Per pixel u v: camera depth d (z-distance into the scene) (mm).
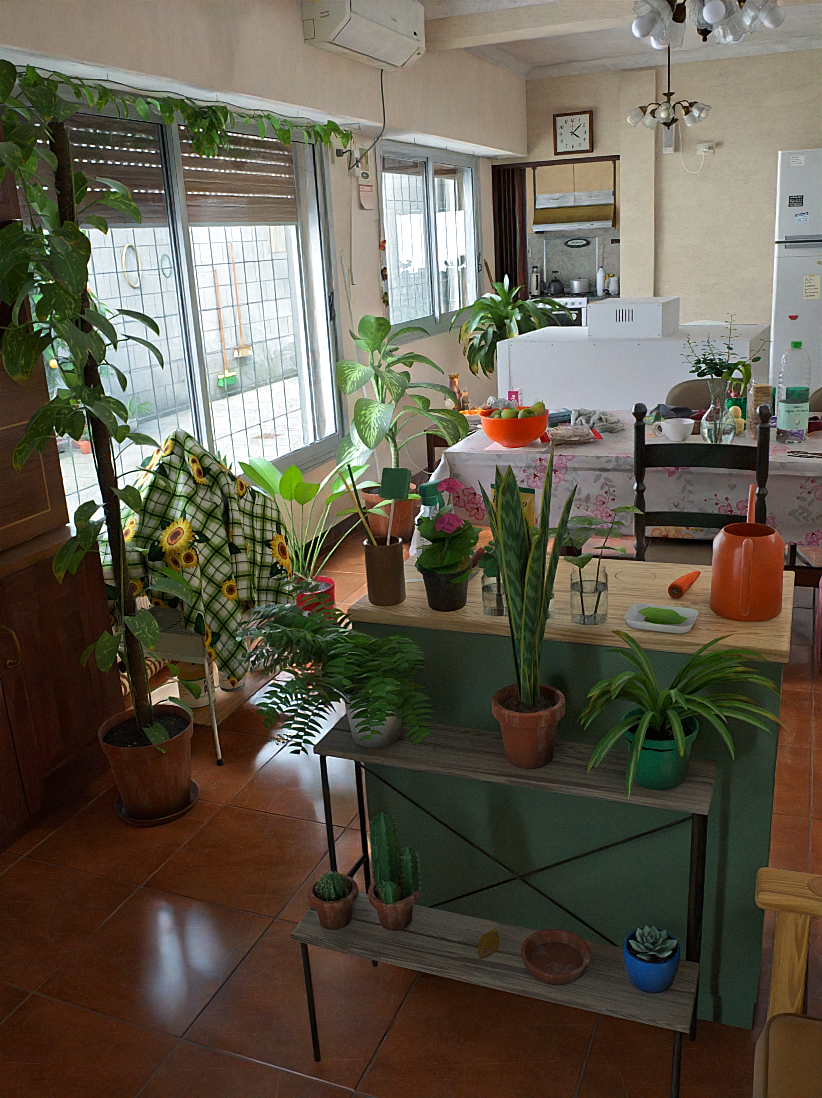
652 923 1805
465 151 6384
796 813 2473
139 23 2957
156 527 2834
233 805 2674
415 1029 1863
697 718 1648
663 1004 1497
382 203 5357
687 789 1542
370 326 4486
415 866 1684
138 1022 1916
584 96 6713
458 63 5561
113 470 2408
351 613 1850
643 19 2694
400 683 1490
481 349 6282
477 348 6285
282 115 3968
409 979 1994
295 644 1717
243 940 2138
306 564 3734
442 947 1655
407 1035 1850
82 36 2731
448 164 6329
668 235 6783
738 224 6590
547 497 1580
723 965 1774
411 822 1947
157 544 2790
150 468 2933
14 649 2434
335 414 5032
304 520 4754
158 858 2452
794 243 5874
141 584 2827
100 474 2392
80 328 2278
